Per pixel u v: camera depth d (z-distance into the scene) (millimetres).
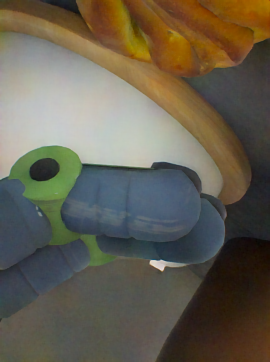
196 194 102
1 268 105
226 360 495
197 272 991
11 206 101
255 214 503
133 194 99
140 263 886
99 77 341
